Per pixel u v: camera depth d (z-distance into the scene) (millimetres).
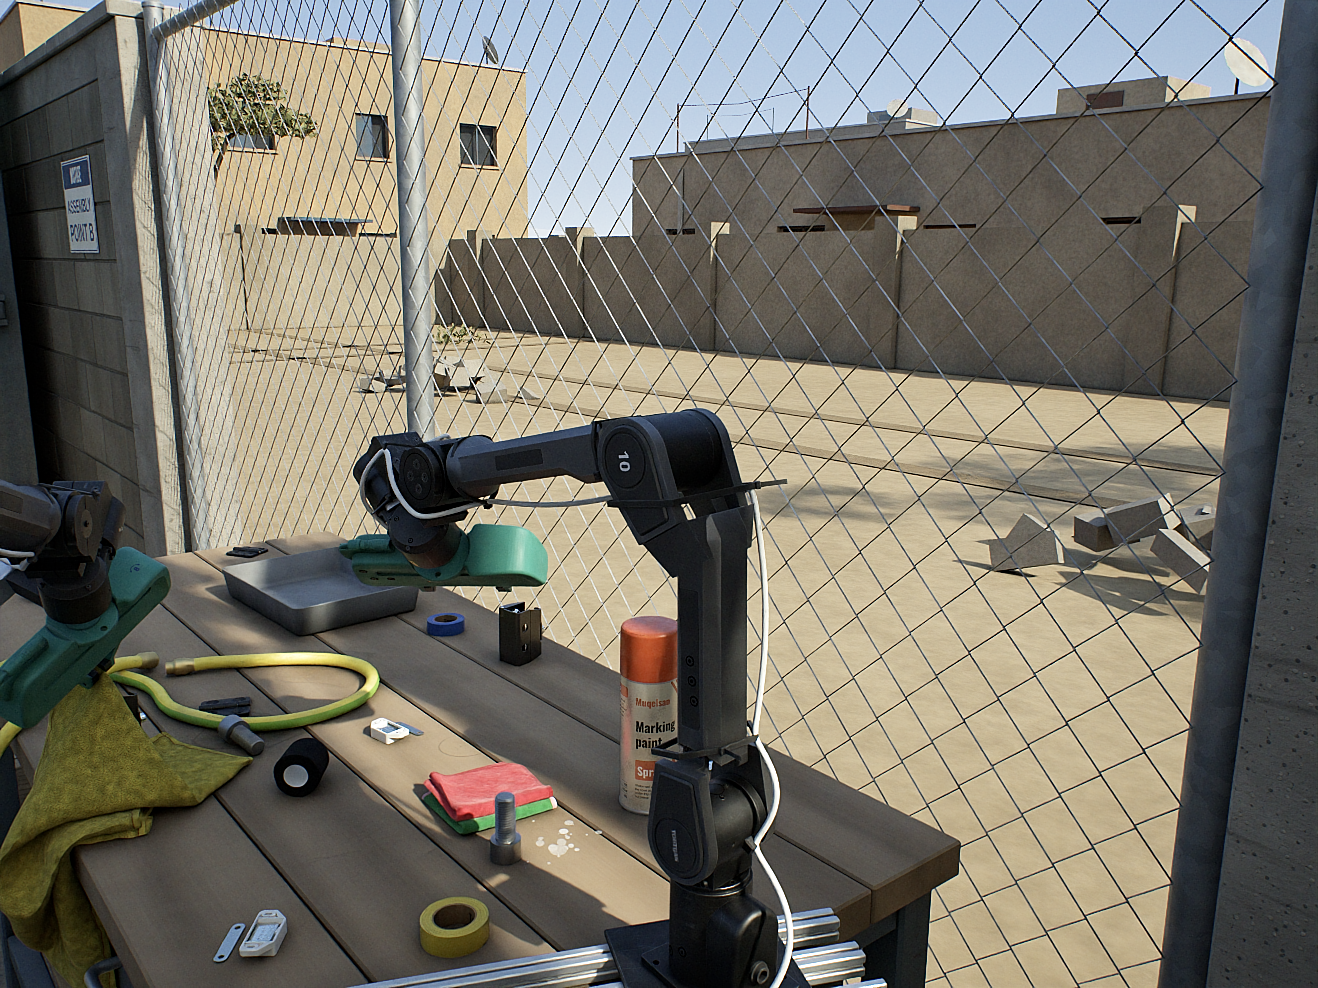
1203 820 1061
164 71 3393
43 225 4595
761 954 788
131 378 3793
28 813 1054
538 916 946
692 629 763
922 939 1088
